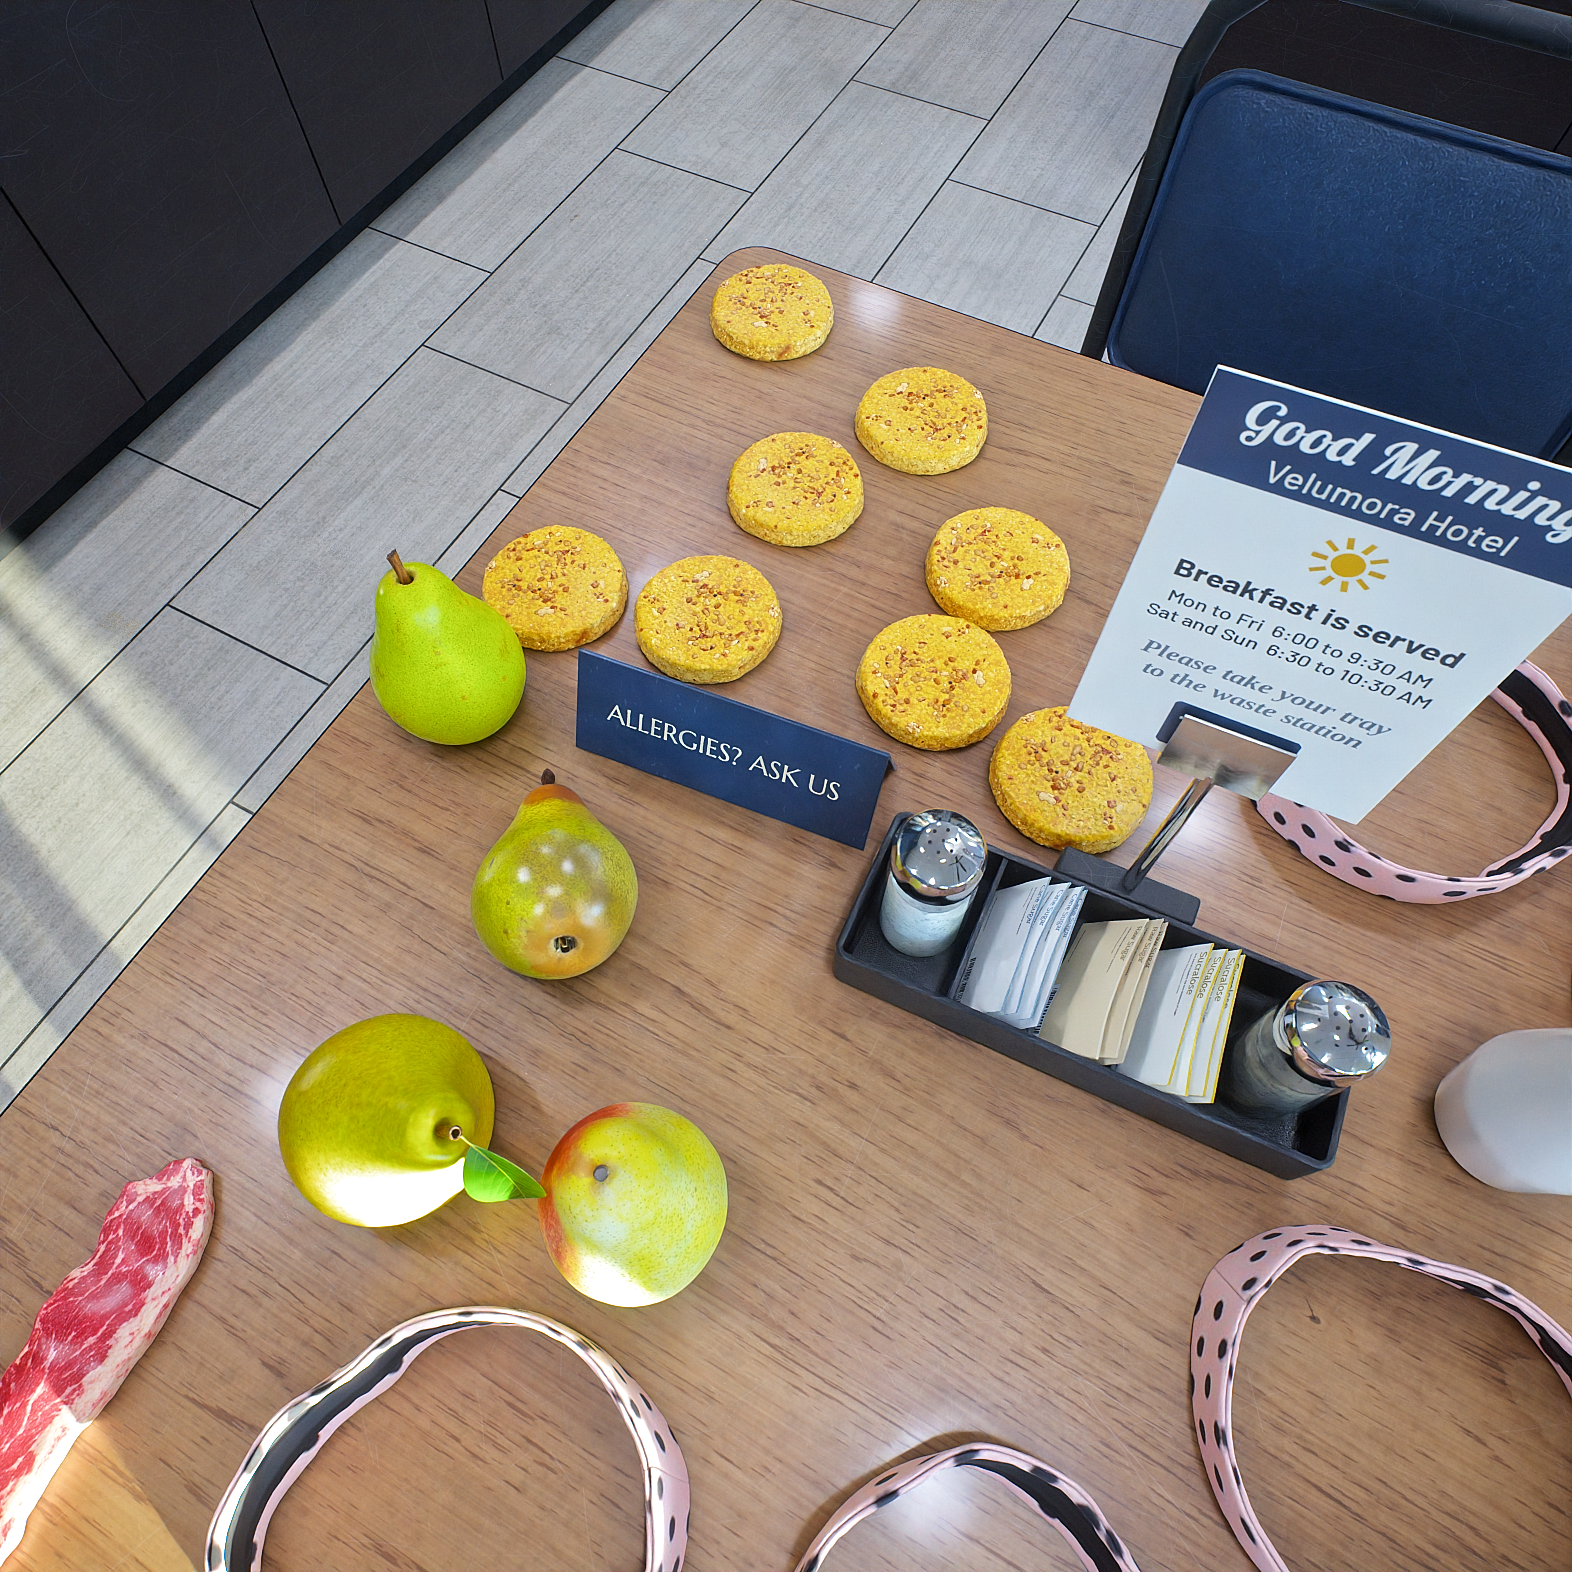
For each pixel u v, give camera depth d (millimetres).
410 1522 379
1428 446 241
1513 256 678
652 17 2177
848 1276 415
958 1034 458
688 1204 367
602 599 551
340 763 522
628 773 518
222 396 1689
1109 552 578
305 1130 378
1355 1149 435
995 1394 396
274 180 1571
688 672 533
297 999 467
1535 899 484
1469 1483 382
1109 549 579
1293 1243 397
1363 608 283
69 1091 450
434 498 1587
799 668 545
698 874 493
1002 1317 408
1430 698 297
